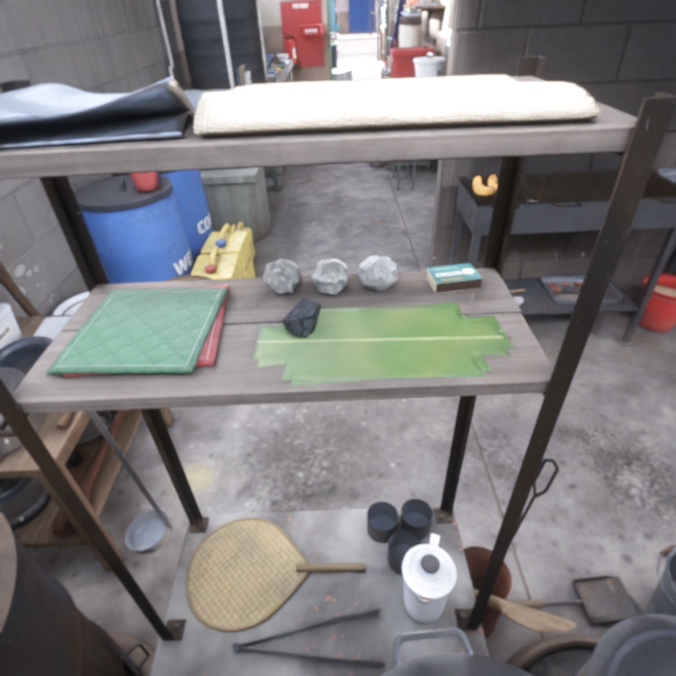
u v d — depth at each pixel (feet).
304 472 6.112
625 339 7.964
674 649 2.960
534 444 1.893
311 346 1.908
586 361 7.691
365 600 3.257
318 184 15.354
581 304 1.467
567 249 8.846
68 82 7.775
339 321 2.046
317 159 1.189
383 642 3.042
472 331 1.951
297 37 23.698
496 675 1.542
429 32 15.714
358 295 2.223
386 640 3.051
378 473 6.056
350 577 3.390
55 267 7.226
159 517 3.468
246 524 3.745
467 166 7.832
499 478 5.925
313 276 2.206
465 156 1.192
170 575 5.078
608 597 4.672
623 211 1.276
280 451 6.408
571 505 5.580
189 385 1.749
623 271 9.169
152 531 3.438
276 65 20.685
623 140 1.175
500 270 2.347
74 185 7.844
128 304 2.166
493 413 6.832
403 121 1.168
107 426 5.903
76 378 1.806
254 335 1.992
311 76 24.836
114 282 7.957
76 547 5.379
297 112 1.181
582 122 1.199
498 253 2.354
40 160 1.176
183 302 2.162
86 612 4.797
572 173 7.282
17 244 6.384
